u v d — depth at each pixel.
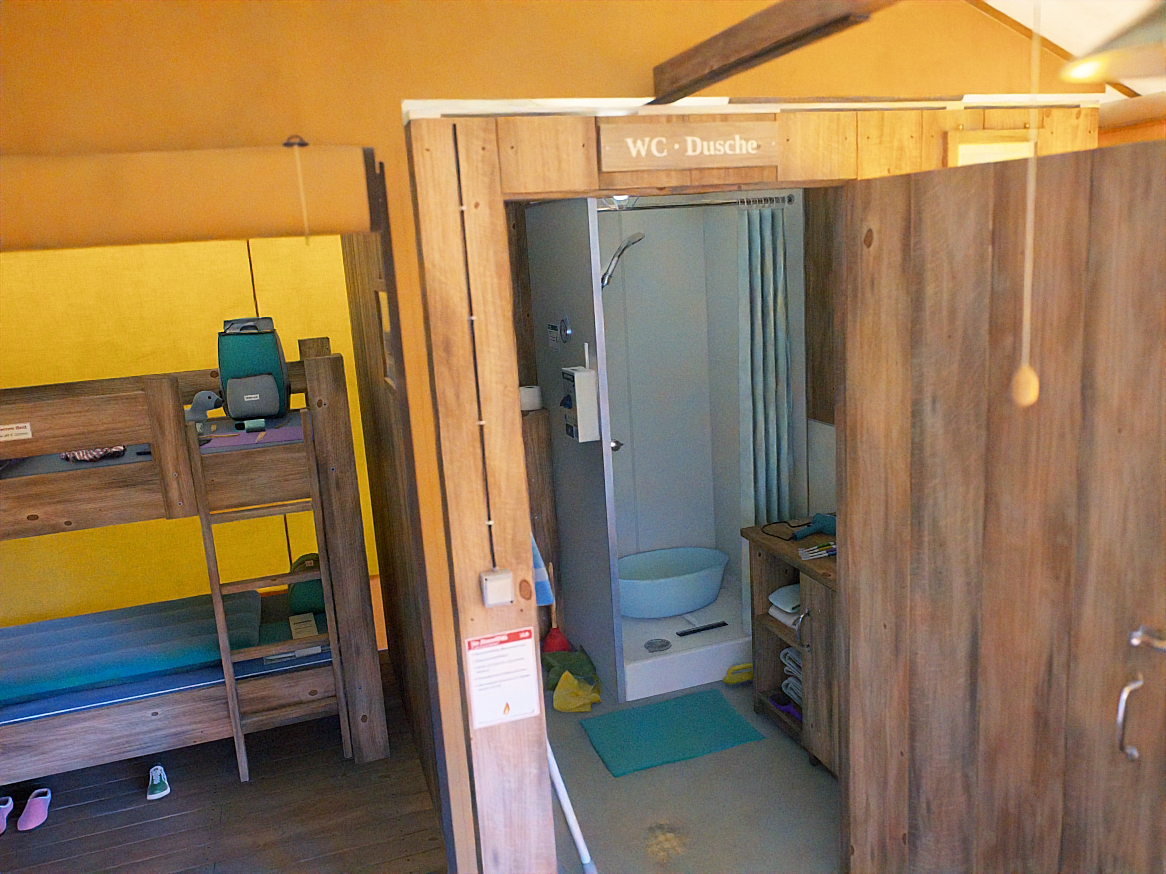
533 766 2.111
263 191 1.565
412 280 1.796
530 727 2.091
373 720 3.391
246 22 1.622
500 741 2.072
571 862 2.776
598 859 2.782
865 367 2.134
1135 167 1.474
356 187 1.611
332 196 1.601
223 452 3.109
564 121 1.878
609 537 3.576
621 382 4.447
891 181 1.975
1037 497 1.739
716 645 3.838
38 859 2.959
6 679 3.120
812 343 3.671
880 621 2.211
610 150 1.903
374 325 2.970
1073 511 1.670
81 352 3.750
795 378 3.819
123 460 3.106
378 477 3.576
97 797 3.292
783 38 1.411
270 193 1.568
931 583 2.033
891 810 2.273
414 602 2.852
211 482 3.090
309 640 3.242
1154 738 1.584
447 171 1.819
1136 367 1.520
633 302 4.396
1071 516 1.675
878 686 2.252
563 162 1.892
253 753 3.524
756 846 2.796
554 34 1.826
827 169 2.094
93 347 3.754
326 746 3.541
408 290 1.796
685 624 4.165
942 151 2.187
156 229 1.524
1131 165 1.479
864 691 2.306
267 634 3.469
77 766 3.106
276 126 1.670
